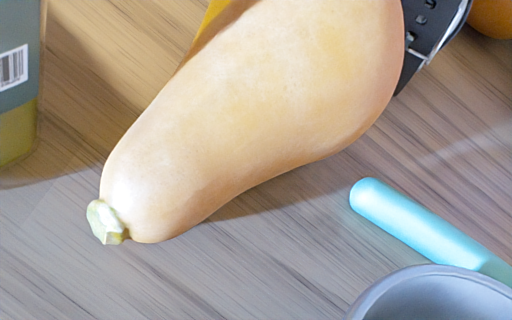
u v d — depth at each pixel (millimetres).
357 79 144
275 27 135
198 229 167
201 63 137
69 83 170
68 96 168
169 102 136
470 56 280
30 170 152
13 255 140
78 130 164
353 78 143
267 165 150
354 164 209
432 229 190
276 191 187
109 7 191
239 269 167
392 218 190
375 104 156
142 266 153
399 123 232
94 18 186
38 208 148
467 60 277
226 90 135
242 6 138
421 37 191
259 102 137
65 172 156
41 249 143
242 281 165
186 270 159
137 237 143
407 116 237
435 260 199
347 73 141
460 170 236
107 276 148
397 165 220
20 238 142
